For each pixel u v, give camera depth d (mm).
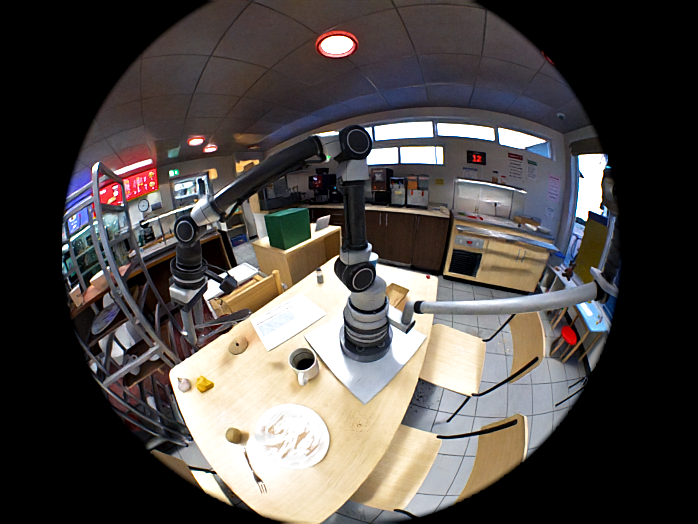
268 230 911
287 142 3267
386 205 2187
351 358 412
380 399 296
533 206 1192
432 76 860
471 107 1203
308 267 1297
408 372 359
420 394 707
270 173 200
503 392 436
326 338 494
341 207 2431
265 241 1061
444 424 448
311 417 247
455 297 1548
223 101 1016
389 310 393
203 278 205
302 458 138
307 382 355
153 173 1633
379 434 202
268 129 2319
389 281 812
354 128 212
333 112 2023
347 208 283
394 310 391
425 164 2006
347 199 275
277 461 117
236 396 273
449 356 586
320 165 3042
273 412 246
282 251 871
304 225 975
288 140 3228
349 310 383
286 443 173
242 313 285
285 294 757
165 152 1391
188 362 321
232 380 319
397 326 355
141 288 375
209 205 167
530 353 219
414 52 578
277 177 211
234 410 228
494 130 1224
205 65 380
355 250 308
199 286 192
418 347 421
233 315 275
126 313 181
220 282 212
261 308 657
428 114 1645
